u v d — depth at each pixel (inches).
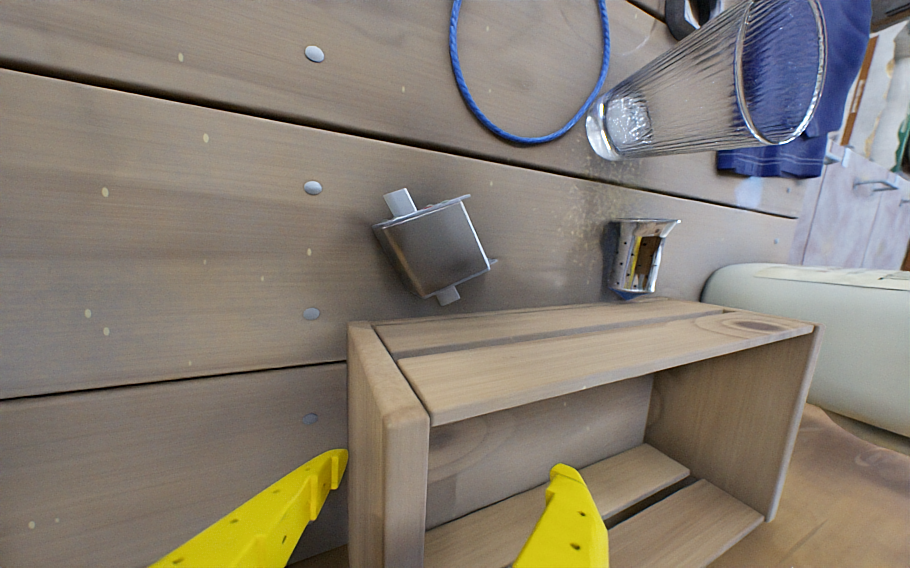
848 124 53.05
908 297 7.97
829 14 11.88
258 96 5.14
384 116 6.04
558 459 9.48
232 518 2.48
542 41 7.24
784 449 7.94
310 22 5.27
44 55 4.10
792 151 13.00
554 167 8.04
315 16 5.29
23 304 4.40
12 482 4.67
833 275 9.52
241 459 6.00
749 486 8.60
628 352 5.04
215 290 5.35
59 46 4.14
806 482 10.41
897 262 40.38
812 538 8.31
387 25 5.79
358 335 5.47
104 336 4.83
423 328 6.03
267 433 6.12
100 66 4.33
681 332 6.33
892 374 8.07
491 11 6.59
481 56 6.67
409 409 3.14
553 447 9.28
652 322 7.60
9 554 4.80
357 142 5.91
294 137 5.46
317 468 3.20
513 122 7.28
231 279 5.42
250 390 5.86
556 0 7.21
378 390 3.52
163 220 4.90
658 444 10.87
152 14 4.46
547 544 2.22
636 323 7.33
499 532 7.58
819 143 13.36
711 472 9.42
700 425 9.67
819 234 27.80
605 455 10.52
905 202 36.24
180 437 5.50
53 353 4.62
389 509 3.03
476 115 6.76
